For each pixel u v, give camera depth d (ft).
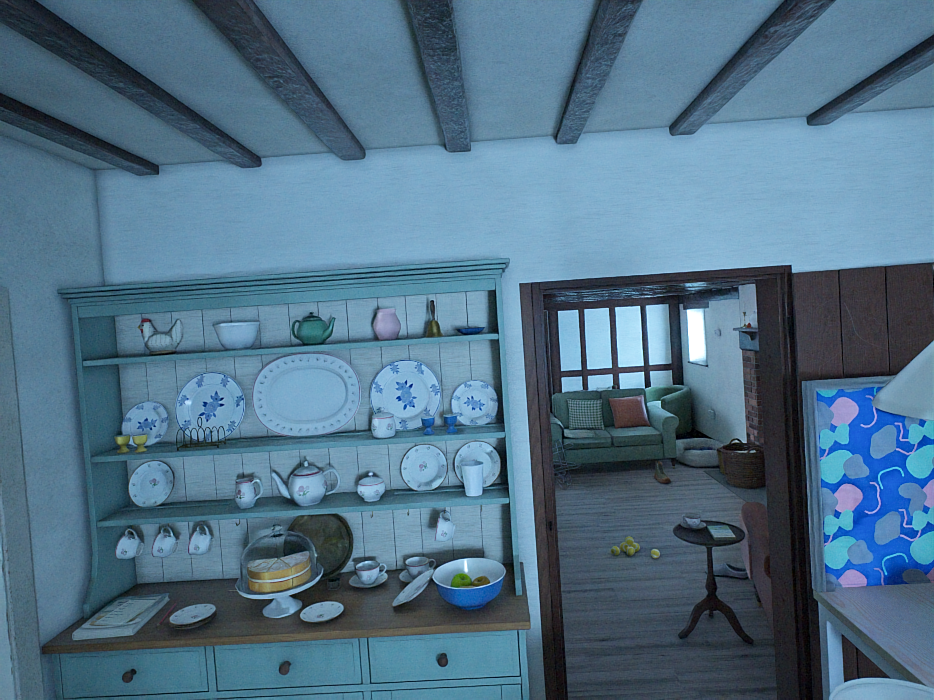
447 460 7.606
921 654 5.459
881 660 5.686
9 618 5.919
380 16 4.362
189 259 7.691
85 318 7.124
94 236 7.588
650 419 24.455
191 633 6.351
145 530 7.739
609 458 22.827
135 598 7.136
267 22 4.291
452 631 6.162
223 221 7.663
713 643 10.876
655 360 29.424
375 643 6.252
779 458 7.954
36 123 5.672
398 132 6.985
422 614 6.430
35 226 6.610
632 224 7.526
